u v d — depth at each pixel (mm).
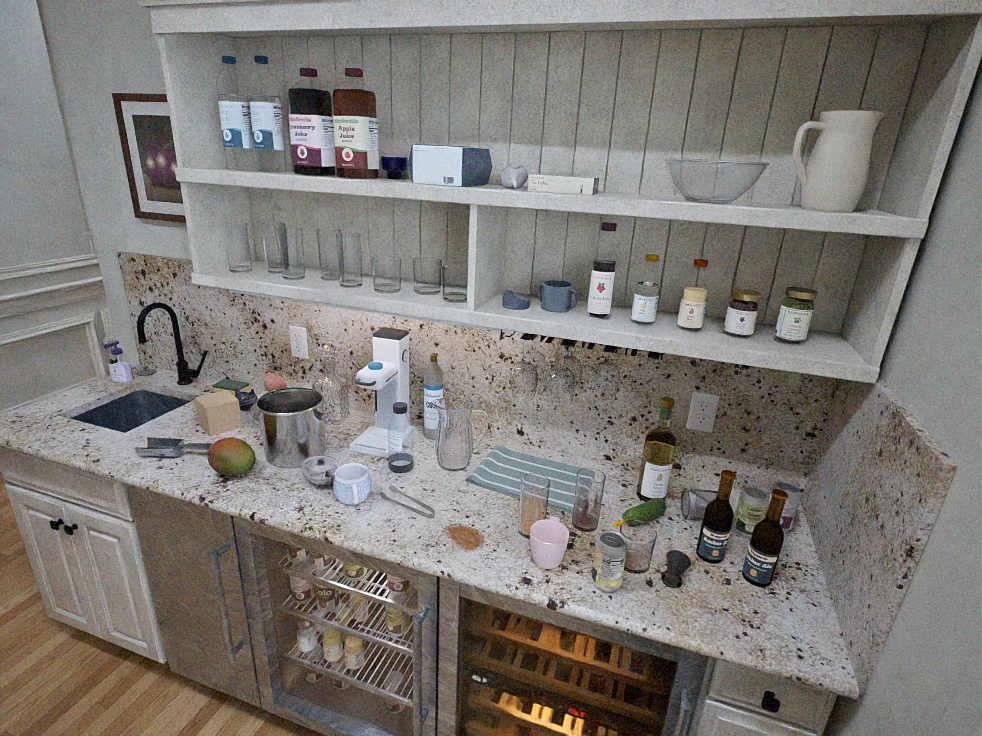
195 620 1712
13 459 1751
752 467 1553
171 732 1782
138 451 1585
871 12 959
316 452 1616
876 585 997
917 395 1008
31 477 1751
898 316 1150
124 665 2000
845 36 1184
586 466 1669
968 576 769
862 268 1298
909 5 940
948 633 793
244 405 1885
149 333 2179
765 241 1365
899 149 1191
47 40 2140
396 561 1269
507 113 1466
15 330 3066
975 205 919
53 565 1891
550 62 1391
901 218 1043
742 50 1251
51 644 2068
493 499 1489
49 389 3289
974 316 865
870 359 1153
